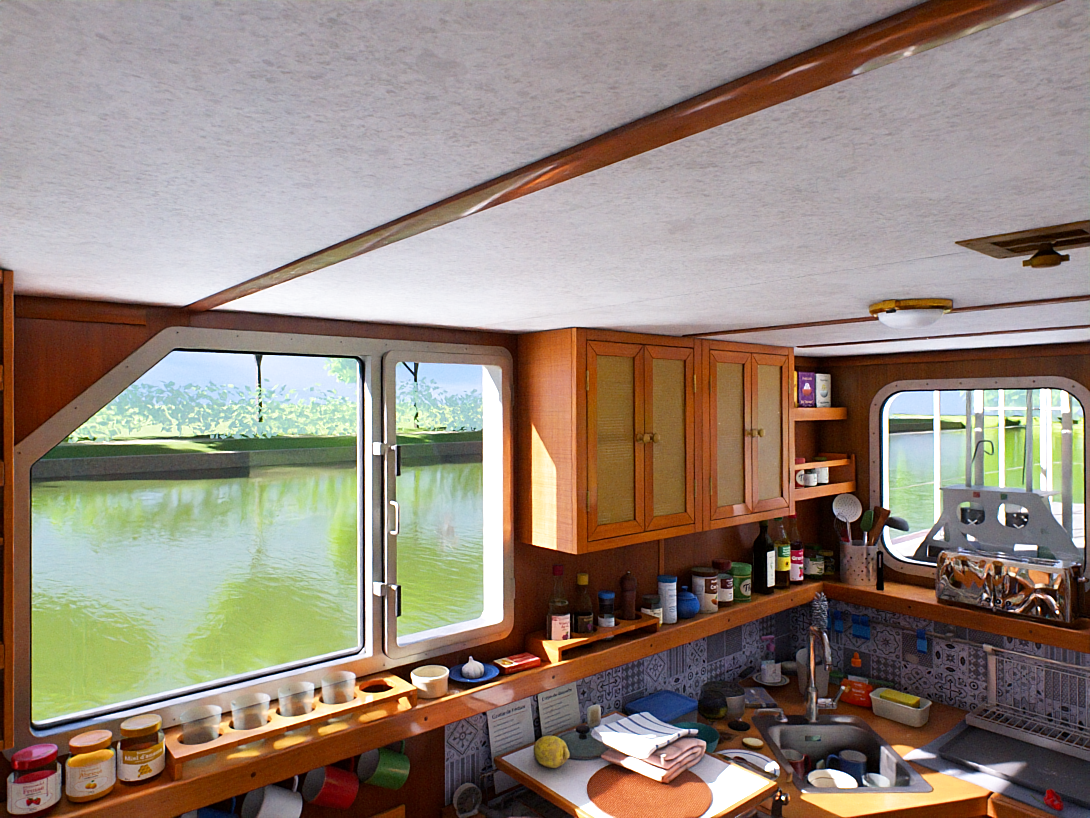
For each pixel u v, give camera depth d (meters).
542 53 0.411
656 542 2.373
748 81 0.438
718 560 2.493
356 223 0.789
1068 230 0.823
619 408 1.930
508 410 1.952
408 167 0.605
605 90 0.459
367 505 1.727
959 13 0.360
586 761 1.851
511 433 1.982
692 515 2.115
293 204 0.714
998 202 0.718
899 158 0.588
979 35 0.393
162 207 0.723
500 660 1.893
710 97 0.460
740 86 0.443
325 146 0.556
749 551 2.712
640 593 2.322
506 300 1.367
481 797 1.813
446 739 1.846
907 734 2.231
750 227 0.814
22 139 0.539
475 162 0.594
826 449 3.023
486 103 0.478
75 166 0.599
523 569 2.012
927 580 2.716
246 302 1.379
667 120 0.493
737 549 2.663
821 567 2.830
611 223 0.794
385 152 0.570
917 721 2.277
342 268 1.045
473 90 0.458
